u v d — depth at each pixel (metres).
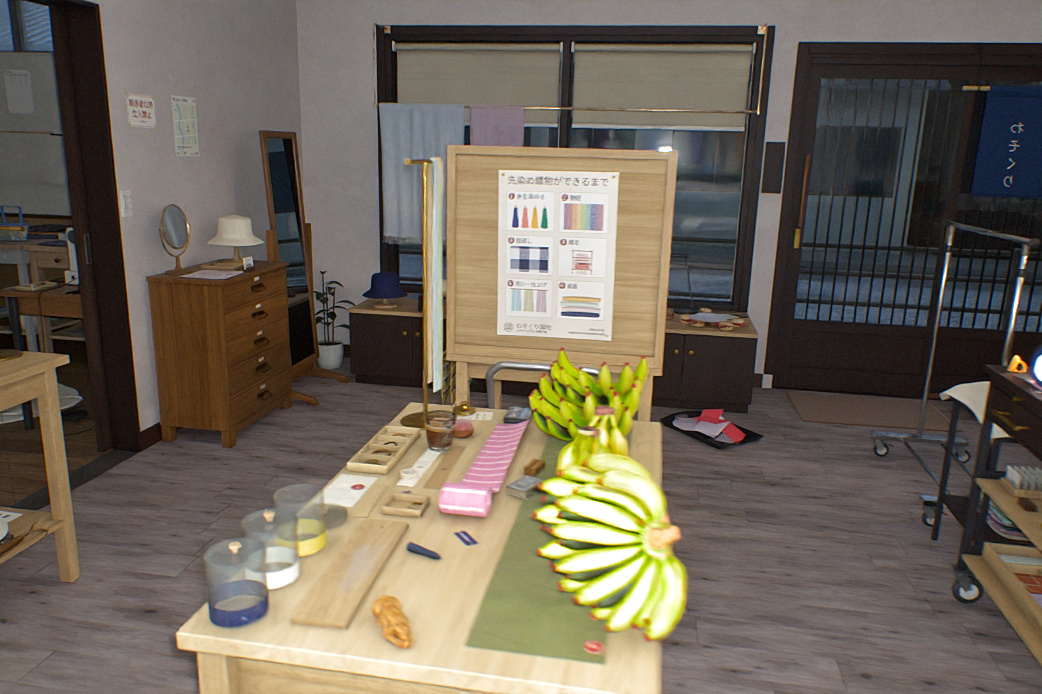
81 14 3.383
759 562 2.973
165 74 3.874
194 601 2.622
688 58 4.882
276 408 4.552
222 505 3.320
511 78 5.091
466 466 1.911
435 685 1.236
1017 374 2.437
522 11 4.933
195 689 2.202
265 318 4.189
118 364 3.760
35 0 3.213
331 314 5.276
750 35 4.728
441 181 2.137
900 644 2.493
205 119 4.237
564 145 5.080
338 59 5.203
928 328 4.976
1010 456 4.118
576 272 2.803
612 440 1.762
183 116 4.034
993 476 2.612
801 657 2.415
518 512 1.674
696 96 4.920
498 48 5.025
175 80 3.956
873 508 3.460
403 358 4.925
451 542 1.541
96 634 2.434
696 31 4.773
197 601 2.623
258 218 4.868
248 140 4.689
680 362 4.626
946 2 4.521
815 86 4.763
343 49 5.182
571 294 2.824
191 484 3.515
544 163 2.736
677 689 2.256
